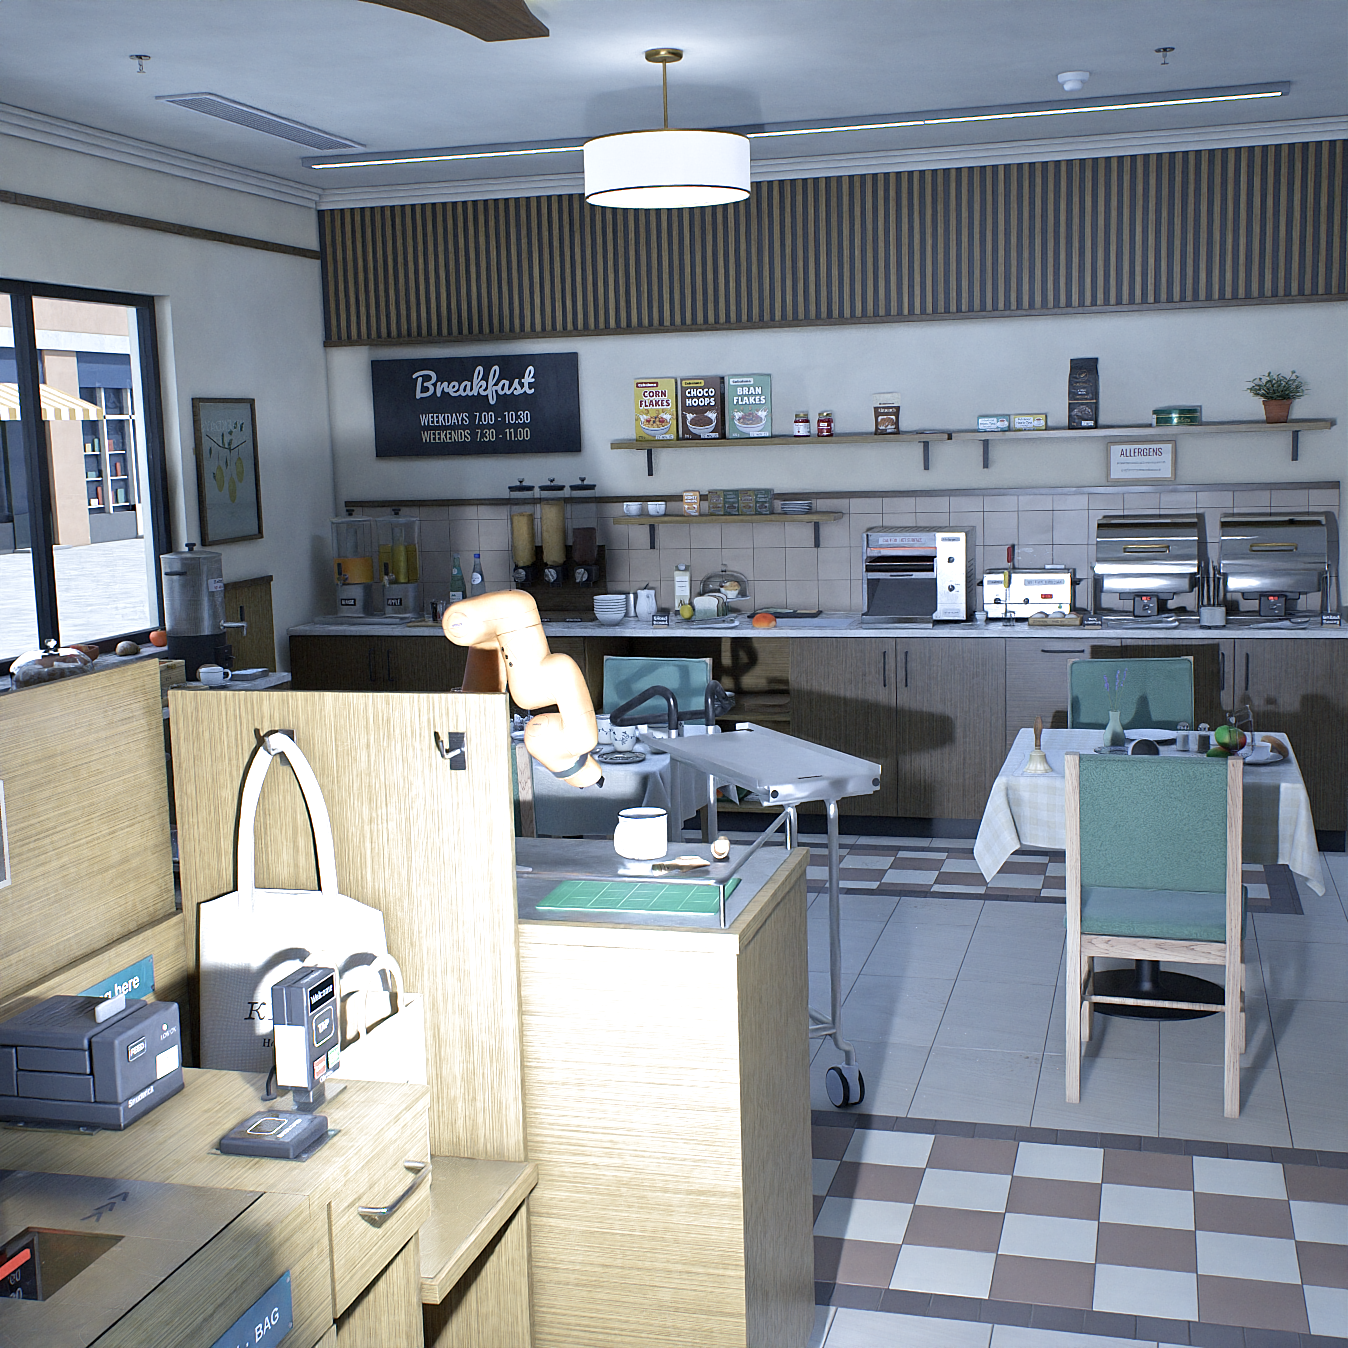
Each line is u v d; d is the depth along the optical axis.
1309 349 7.512
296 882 2.883
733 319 8.113
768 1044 2.955
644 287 8.201
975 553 7.916
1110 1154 4.325
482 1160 2.850
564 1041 2.823
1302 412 7.553
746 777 4.321
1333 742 7.058
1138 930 4.583
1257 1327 3.505
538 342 8.395
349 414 8.699
